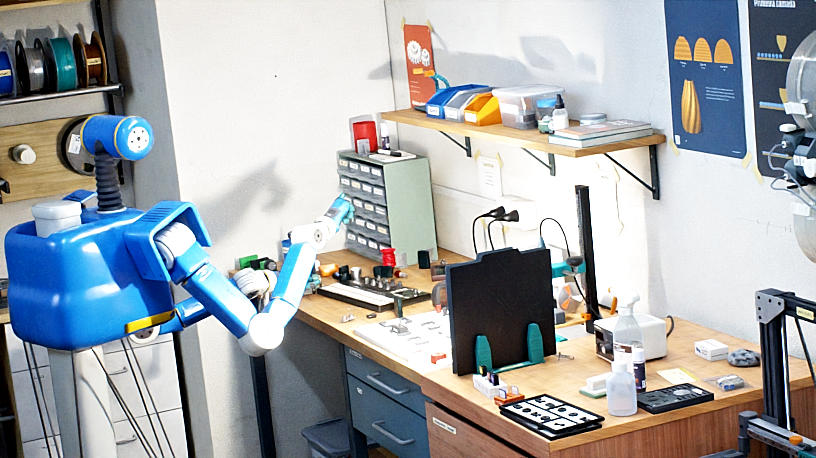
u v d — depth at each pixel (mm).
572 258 3924
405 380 4115
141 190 5680
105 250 4096
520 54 4599
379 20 5416
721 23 3678
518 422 3325
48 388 5365
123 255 4133
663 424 3312
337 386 5539
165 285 4229
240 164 5285
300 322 5450
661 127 3988
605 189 4281
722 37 3683
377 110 5459
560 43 4377
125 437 5498
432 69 5151
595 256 4401
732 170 3742
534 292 3721
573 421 3267
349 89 5406
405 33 5297
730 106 3699
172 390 5544
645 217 4129
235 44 5222
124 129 4174
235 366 5376
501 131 4291
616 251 4292
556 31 4386
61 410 4244
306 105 5351
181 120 5183
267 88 5287
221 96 5227
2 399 5601
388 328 4310
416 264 5111
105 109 5714
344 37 5373
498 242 4937
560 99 4078
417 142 5369
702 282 3938
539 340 3729
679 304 4051
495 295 3679
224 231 5294
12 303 4191
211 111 5220
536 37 4495
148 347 5488
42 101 5619
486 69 4811
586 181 4376
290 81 5317
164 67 5138
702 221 3892
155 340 5495
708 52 3743
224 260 5308
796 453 3117
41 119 5626
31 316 4125
